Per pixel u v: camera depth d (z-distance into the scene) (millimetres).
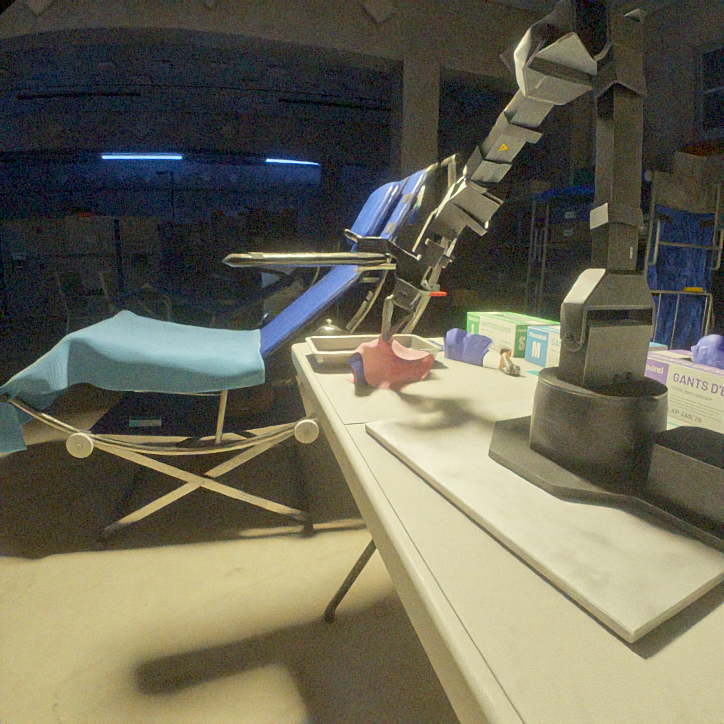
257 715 869
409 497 382
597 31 358
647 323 417
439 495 386
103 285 3455
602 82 362
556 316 4423
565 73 437
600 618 240
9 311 7171
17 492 1706
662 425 388
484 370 848
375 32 4556
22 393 1437
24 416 1442
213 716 858
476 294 5155
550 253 4306
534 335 897
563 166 5673
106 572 1286
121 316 1711
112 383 1338
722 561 272
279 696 919
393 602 1223
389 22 4564
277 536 1520
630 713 181
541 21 394
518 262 5838
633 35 356
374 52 4613
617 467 384
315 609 1190
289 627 1123
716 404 526
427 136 4989
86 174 13041
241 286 5804
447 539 324
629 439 375
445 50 4795
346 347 1005
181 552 1411
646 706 183
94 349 1303
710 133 4400
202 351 1434
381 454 468
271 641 1074
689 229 3118
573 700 191
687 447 333
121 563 1334
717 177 4164
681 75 4375
